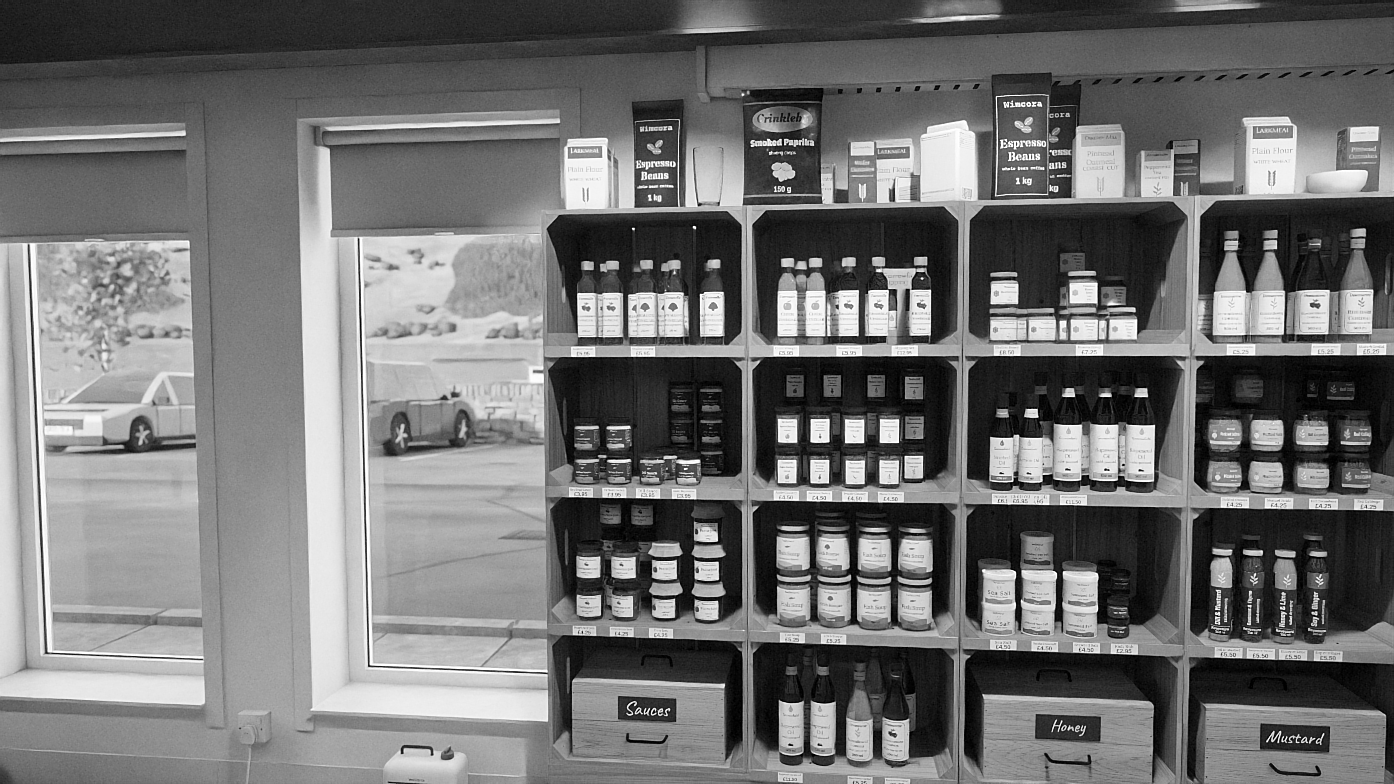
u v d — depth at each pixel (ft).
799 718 8.071
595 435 8.152
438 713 9.506
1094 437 7.679
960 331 7.619
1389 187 8.187
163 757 9.912
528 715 9.445
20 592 10.809
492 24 8.580
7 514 10.634
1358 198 7.252
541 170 9.523
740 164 8.861
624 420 8.112
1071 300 7.615
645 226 8.857
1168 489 7.547
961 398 7.644
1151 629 7.872
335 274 10.095
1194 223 7.351
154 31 8.985
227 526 9.703
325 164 9.888
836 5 8.198
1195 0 7.840
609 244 8.987
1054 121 8.170
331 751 9.696
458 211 9.652
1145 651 7.551
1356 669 8.138
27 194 10.234
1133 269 8.418
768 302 8.832
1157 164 7.848
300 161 9.417
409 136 9.545
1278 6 7.554
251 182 9.468
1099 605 8.344
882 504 8.818
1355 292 7.352
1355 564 8.157
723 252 8.858
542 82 9.050
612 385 9.058
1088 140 7.802
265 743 9.782
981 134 8.580
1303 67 7.942
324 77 9.315
